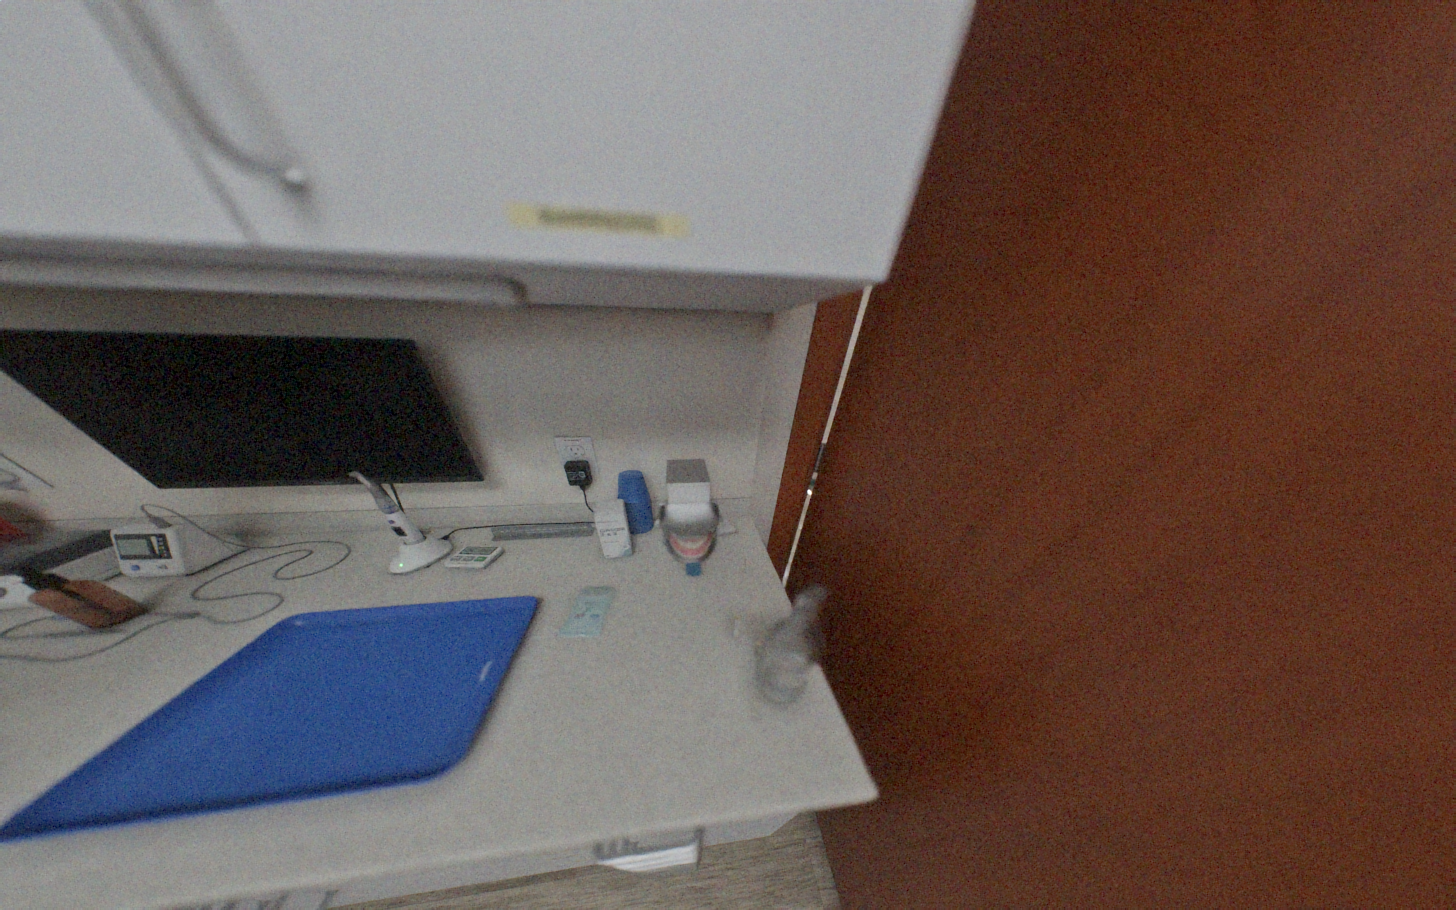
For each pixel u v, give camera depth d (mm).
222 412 461
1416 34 131
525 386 542
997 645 314
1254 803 172
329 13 153
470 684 378
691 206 210
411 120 175
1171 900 203
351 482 553
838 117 192
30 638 423
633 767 311
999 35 300
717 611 494
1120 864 227
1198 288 187
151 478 509
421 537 575
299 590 513
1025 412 284
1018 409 290
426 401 483
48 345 393
